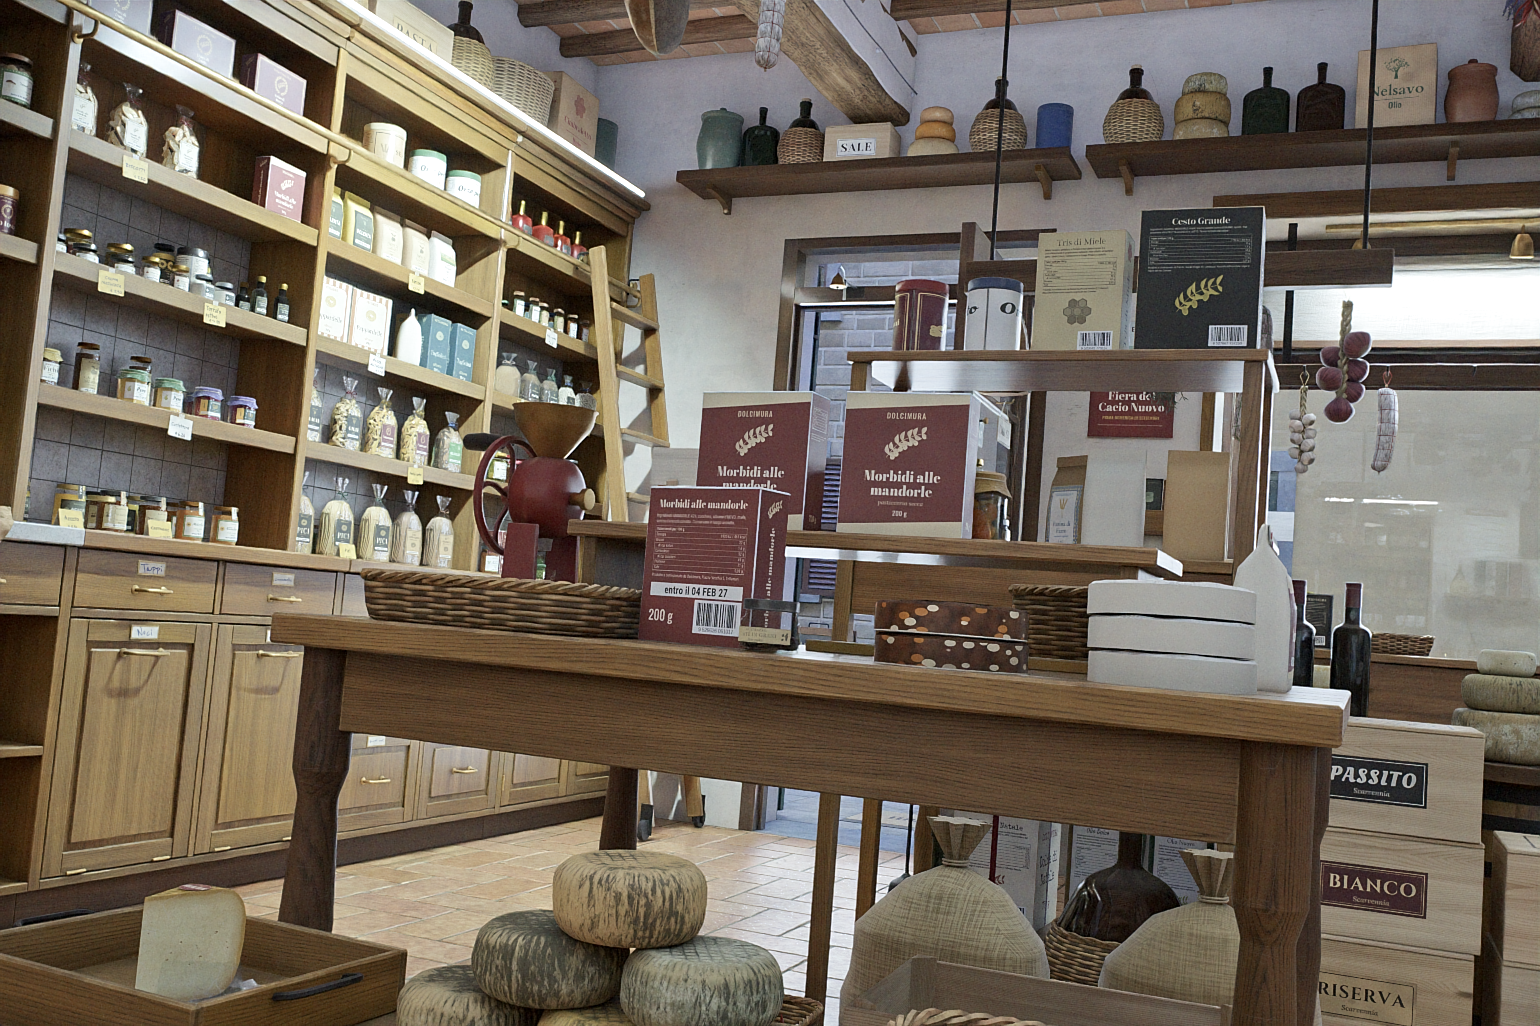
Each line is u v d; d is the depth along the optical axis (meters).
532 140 5.045
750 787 5.390
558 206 5.610
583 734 1.405
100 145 3.382
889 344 13.060
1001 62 5.293
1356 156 4.672
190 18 3.692
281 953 1.328
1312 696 1.342
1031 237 5.177
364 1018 1.225
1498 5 4.631
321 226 4.089
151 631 3.336
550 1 5.384
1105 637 1.248
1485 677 2.686
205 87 3.676
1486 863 2.600
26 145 3.300
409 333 4.555
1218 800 1.163
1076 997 1.793
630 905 1.067
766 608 1.377
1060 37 5.212
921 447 1.601
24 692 3.117
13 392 3.230
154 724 3.363
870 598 2.697
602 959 1.108
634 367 5.783
